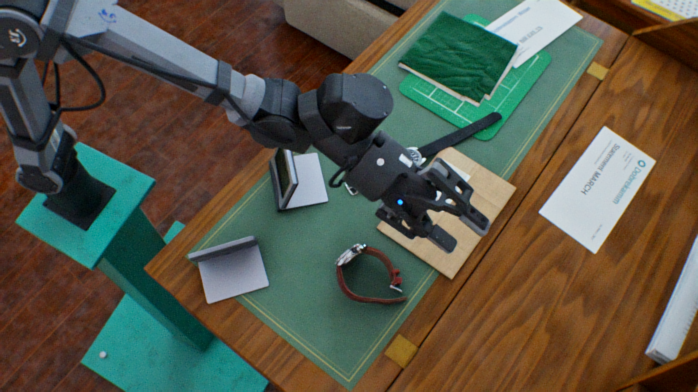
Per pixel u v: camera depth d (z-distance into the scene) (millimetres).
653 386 579
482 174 804
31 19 422
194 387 1343
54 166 661
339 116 571
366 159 602
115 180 808
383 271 733
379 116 562
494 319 700
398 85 891
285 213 776
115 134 1743
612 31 962
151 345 1394
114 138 1736
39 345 1398
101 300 1466
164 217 1595
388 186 608
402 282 725
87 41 441
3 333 1410
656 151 831
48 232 764
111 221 774
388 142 614
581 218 771
